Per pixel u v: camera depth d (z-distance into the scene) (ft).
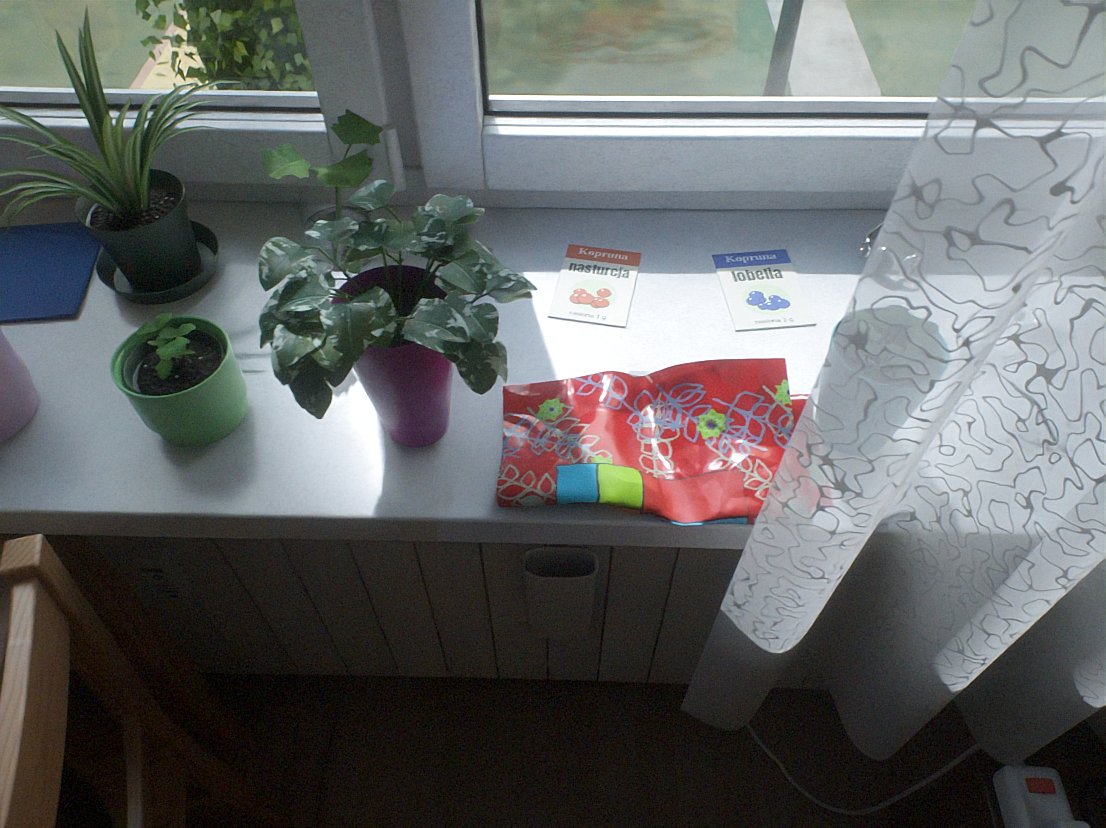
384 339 1.850
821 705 4.612
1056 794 2.624
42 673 1.964
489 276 1.935
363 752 4.469
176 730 3.130
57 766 1.968
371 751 4.472
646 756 4.443
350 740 4.510
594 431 2.246
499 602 3.595
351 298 1.833
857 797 4.313
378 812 4.283
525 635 3.865
